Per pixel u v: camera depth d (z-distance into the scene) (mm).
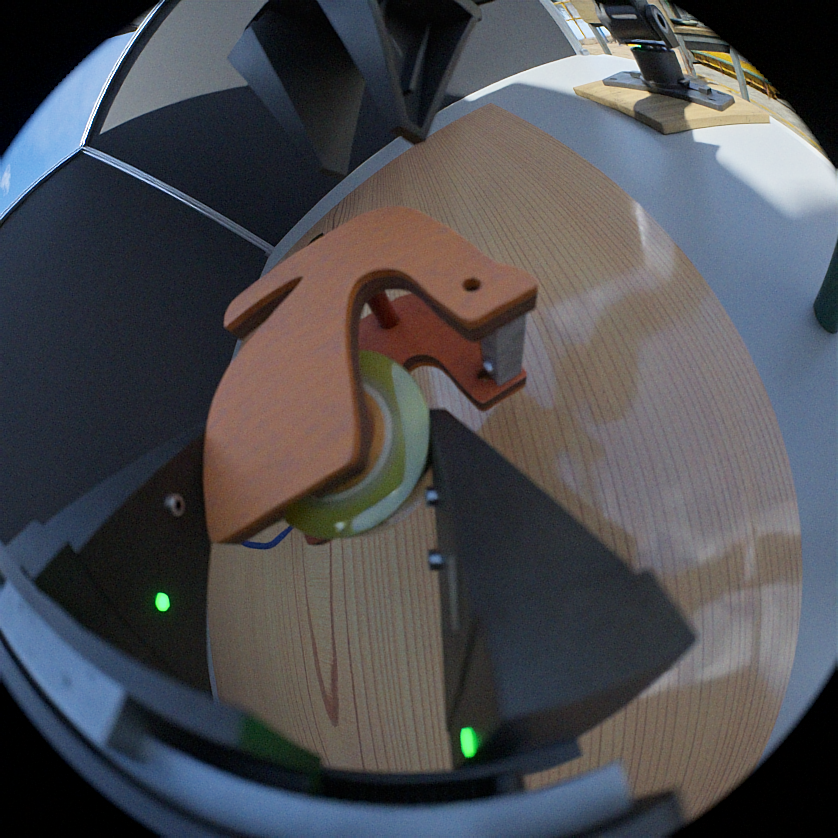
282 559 282
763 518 72
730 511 87
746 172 80
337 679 192
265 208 694
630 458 130
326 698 191
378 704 163
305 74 61
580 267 176
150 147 370
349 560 225
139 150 357
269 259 798
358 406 80
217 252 666
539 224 208
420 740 133
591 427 148
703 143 108
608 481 134
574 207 190
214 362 613
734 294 103
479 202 264
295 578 260
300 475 73
